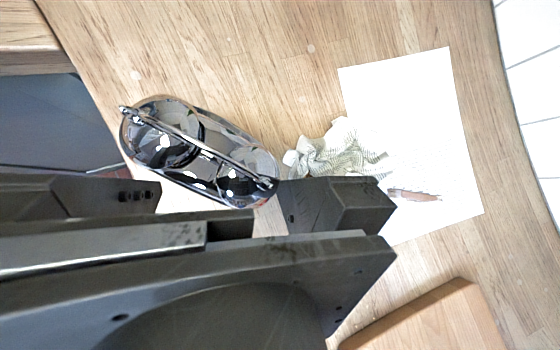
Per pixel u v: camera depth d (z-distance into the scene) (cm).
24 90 33.5
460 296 33.5
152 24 25.2
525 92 38.4
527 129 39.6
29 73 25.3
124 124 12.8
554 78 35.8
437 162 36.1
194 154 14.0
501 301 38.3
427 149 35.6
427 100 35.7
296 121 29.6
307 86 30.2
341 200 8.0
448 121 36.8
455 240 36.6
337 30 31.6
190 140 10.1
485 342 34.1
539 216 41.1
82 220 5.1
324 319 8.4
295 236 6.4
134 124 12.4
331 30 31.4
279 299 5.1
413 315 31.4
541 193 41.4
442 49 36.6
